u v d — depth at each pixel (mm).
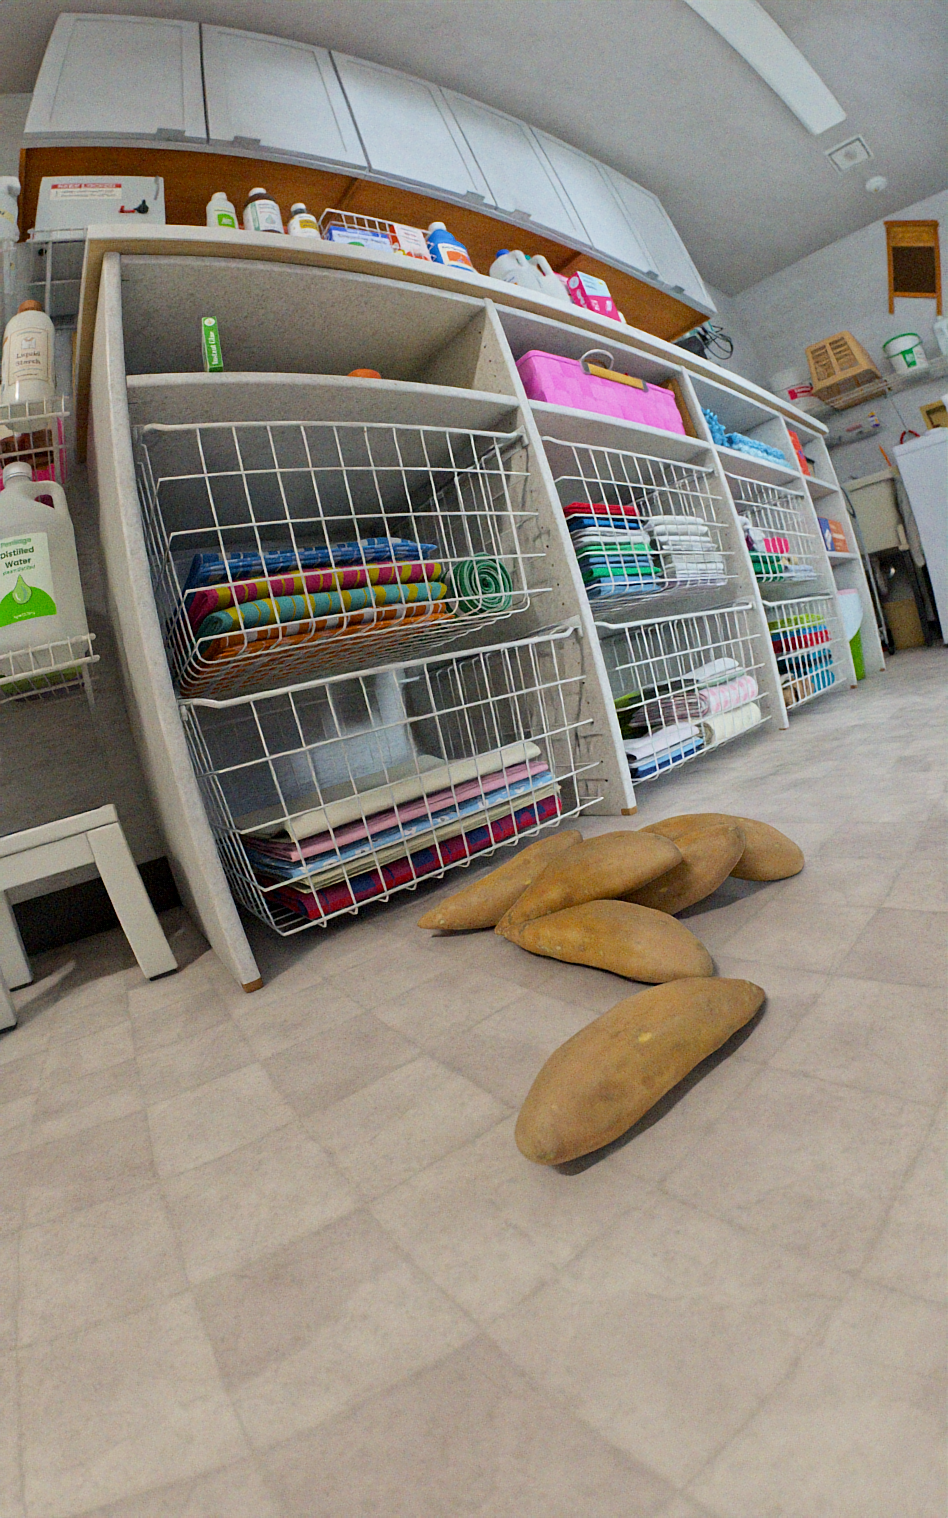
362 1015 459
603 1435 101
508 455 877
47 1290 171
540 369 881
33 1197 245
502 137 1264
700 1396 106
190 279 564
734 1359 116
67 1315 158
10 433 653
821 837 560
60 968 741
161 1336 155
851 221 1916
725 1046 298
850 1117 207
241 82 765
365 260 651
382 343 859
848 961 332
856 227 1960
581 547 964
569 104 1306
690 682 1122
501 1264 189
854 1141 192
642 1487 78
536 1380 129
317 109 886
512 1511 78
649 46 995
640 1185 216
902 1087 208
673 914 501
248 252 567
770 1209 176
